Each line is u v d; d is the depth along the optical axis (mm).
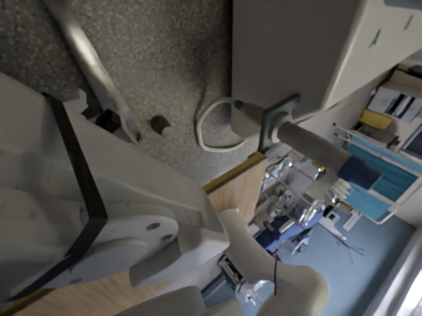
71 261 60
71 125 84
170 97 273
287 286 544
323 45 178
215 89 315
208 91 309
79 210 67
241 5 228
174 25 225
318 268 4682
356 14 151
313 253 4926
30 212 54
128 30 201
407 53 285
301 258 4860
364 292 4300
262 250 636
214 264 3989
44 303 415
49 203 60
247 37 242
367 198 3879
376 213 3877
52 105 84
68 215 62
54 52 176
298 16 184
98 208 62
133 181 104
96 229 60
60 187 69
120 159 106
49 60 177
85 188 63
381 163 3682
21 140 65
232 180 634
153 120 276
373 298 4212
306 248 5021
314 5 170
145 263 113
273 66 231
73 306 482
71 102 114
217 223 156
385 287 4193
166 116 287
